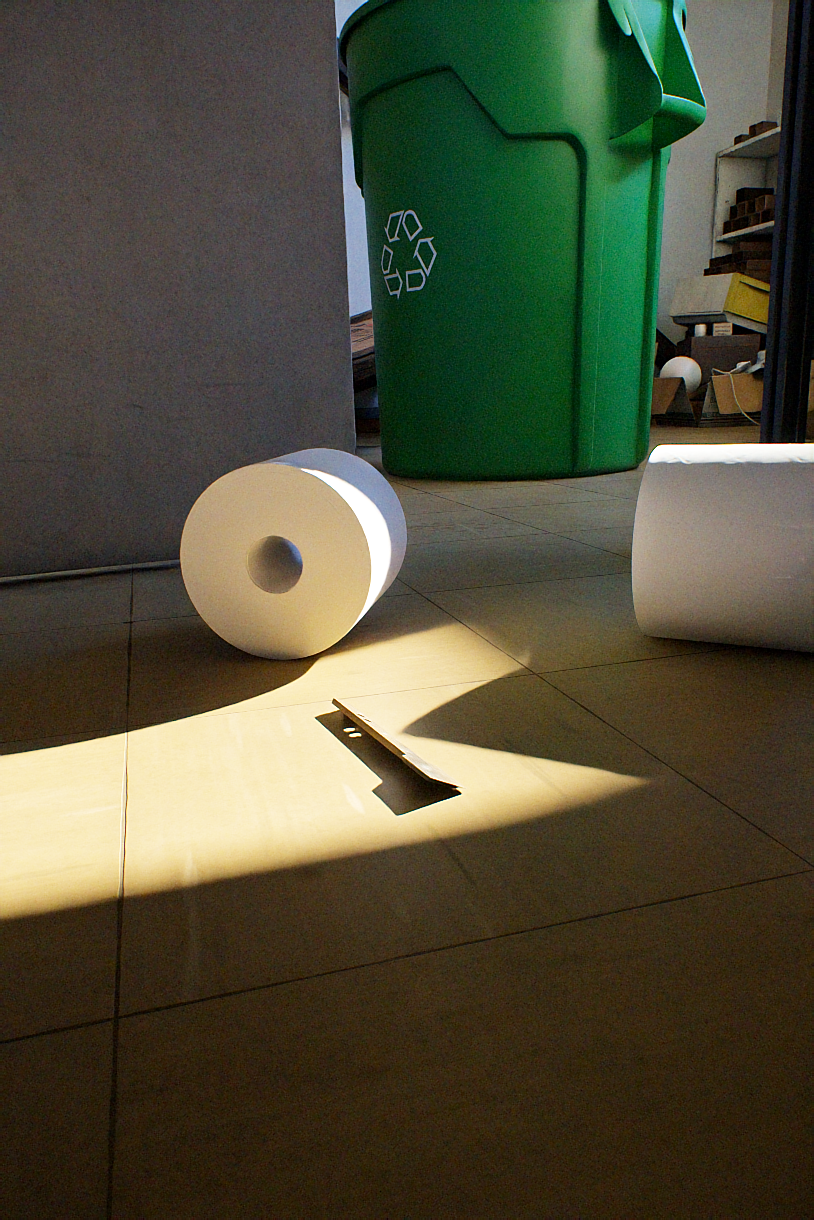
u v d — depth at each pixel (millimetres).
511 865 308
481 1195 183
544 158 1410
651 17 1411
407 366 1591
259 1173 190
